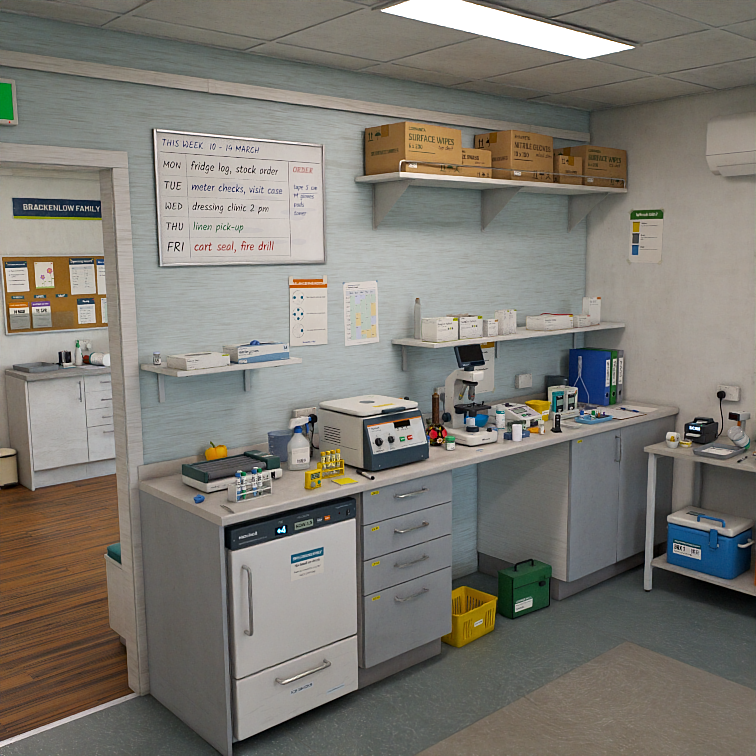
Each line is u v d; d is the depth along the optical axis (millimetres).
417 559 3530
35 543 5308
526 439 3995
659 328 4810
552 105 4776
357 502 3323
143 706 3367
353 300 3971
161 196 3283
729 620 4089
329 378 3926
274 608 3056
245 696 3011
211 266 3463
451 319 4024
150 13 2910
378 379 4127
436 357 4375
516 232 4686
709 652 3765
